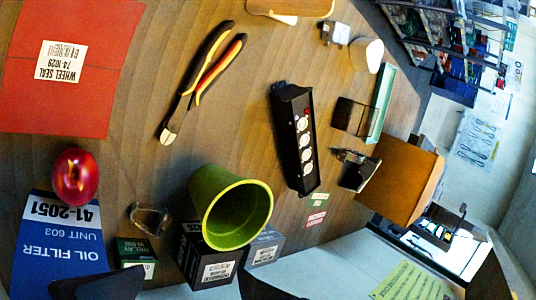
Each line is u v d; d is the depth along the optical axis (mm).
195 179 338
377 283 720
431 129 4188
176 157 324
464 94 3298
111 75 176
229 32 288
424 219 1440
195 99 291
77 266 137
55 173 150
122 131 244
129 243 295
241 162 423
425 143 1197
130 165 271
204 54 265
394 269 840
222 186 293
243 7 280
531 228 1715
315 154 482
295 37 373
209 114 334
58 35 104
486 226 3308
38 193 159
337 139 615
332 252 833
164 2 200
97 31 138
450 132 3931
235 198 393
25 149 135
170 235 370
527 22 2346
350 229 1007
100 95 176
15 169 127
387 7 1701
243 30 302
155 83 251
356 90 580
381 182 797
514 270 1384
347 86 545
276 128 443
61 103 141
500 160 3259
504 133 3184
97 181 203
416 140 1166
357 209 956
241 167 428
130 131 253
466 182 3720
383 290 680
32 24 70
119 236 291
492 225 3317
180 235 364
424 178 696
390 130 857
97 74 162
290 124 398
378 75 623
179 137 314
